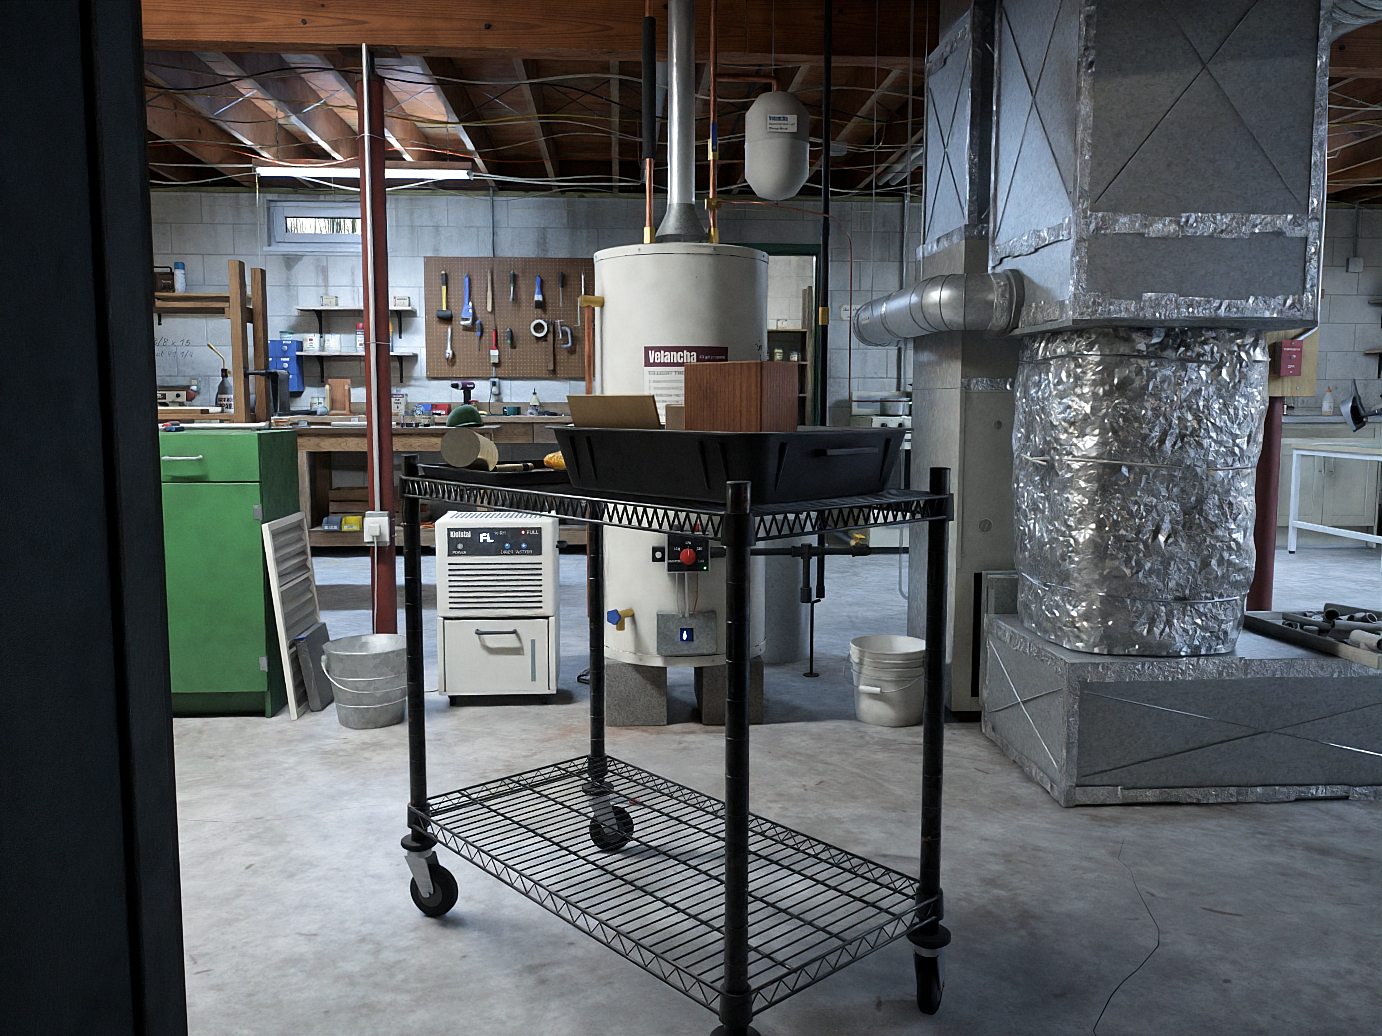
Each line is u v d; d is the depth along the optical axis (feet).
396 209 23.872
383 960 6.337
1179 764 8.792
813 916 6.886
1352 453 21.254
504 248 24.119
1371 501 24.178
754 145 10.848
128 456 0.901
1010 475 10.778
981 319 9.420
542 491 5.554
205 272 23.729
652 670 10.850
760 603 11.121
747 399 4.862
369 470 12.529
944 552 5.438
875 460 5.277
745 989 4.687
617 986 6.060
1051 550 9.128
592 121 21.045
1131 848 7.939
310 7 11.892
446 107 17.180
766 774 9.500
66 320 0.820
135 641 0.912
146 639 0.934
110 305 0.872
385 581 12.628
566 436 5.583
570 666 13.346
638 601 10.666
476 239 24.054
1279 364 12.913
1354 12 8.341
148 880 0.935
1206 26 8.139
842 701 11.810
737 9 12.208
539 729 10.790
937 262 11.389
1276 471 13.243
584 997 5.948
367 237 12.132
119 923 0.902
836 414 25.012
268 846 7.953
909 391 24.746
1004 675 10.128
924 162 11.168
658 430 4.999
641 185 24.573
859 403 24.665
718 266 10.316
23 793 0.758
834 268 24.671
